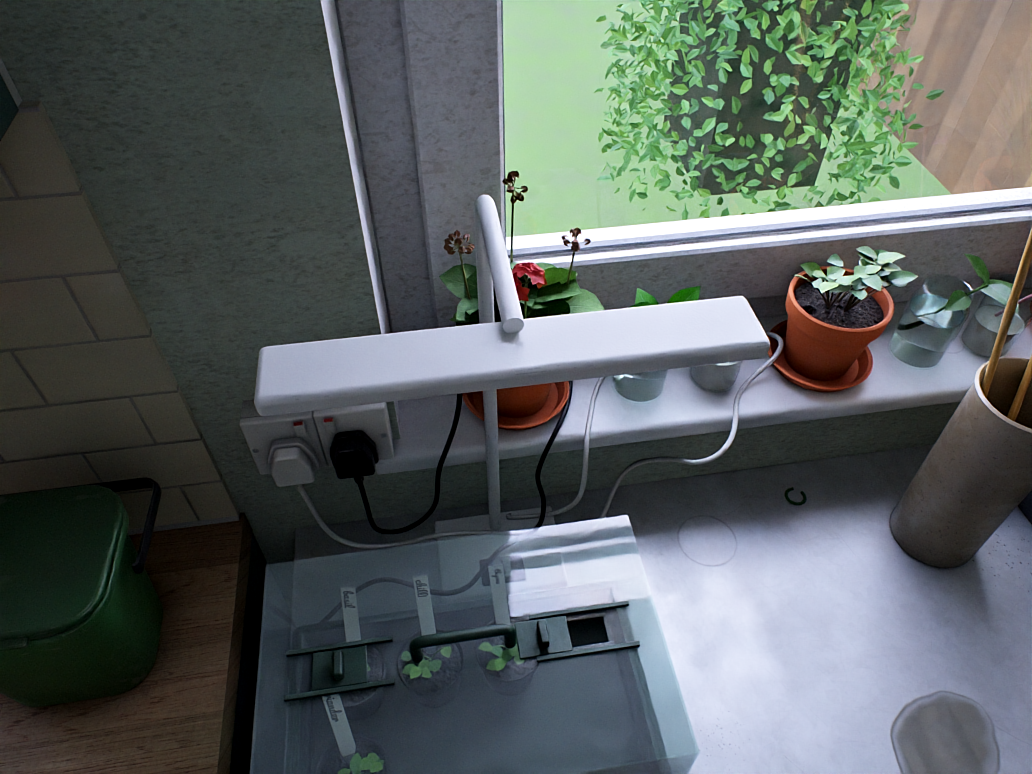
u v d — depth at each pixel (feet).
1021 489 2.612
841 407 2.976
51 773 2.362
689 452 3.206
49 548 2.224
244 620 2.852
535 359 1.527
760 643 2.814
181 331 2.317
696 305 1.639
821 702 2.668
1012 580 2.989
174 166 1.931
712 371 2.920
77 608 2.095
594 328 1.590
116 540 2.259
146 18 1.674
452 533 3.050
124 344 2.282
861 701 2.671
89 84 1.755
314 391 1.470
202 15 1.687
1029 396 2.675
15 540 2.242
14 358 2.256
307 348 1.549
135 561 2.463
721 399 2.979
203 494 2.856
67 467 2.633
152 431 2.570
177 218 2.038
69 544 2.233
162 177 1.947
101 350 2.285
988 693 2.690
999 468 2.554
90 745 2.418
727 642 2.817
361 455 2.577
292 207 2.068
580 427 2.883
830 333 2.770
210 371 2.454
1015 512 3.204
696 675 2.733
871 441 3.363
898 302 3.377
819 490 3.281
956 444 2.656
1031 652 2.791
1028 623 2.868
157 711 2.489
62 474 2.655
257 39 1.741
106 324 2.219
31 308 2.139
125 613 2.347
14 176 1.855
